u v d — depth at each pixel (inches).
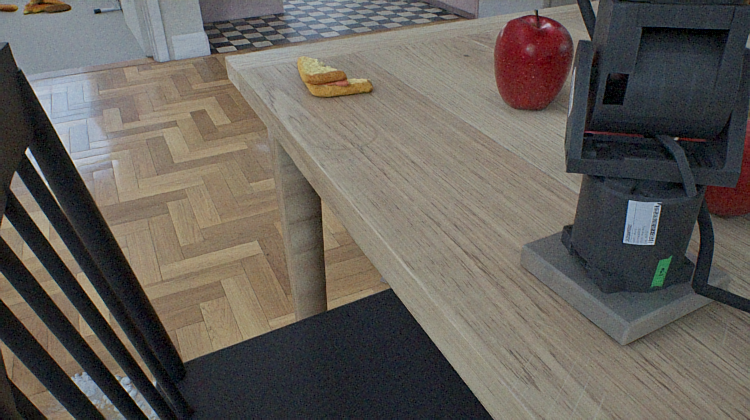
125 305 23.48
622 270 12.31
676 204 11.33
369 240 16.41
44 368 12.56
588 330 12.46
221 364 27.38
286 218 32.29
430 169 18.86
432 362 27.19
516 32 21.25
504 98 22.93
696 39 10.89
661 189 11.74
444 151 19.95
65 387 13.05
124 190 78.38
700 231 12.53
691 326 12.50
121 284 22.91
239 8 156.78
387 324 29.43
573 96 12.12
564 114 22.48
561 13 35.88
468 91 24.82
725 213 15.69
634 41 10.75
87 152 88.71
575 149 11.72
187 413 24.66
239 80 27.89
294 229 32.37
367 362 27.28
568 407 10.77
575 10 36.45
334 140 20.90
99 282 20.21
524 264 14.19
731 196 15.03
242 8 157.12
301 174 30.82
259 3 158.41
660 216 11.47
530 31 21.08
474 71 27.01
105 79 117.52
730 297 11.82
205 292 59.81
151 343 24.82
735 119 11.09
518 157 19.45
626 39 10.77
